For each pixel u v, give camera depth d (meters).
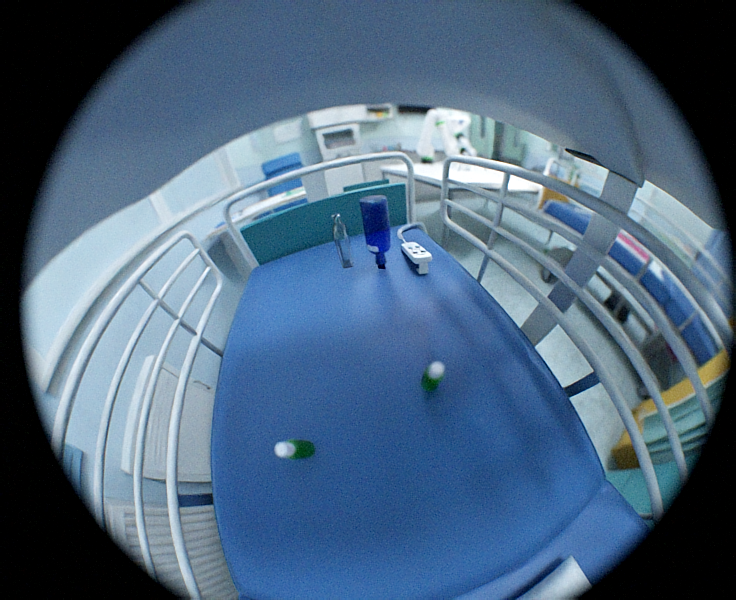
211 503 0.126
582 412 0.474
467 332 0.371
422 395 0.294
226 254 0.993
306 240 0.757
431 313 0.421
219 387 0.324
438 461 0.209
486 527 0.104
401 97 0.122
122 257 0.253
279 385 0.329
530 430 0.200
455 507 0.146
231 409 0.283
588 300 0.188
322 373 0.346
